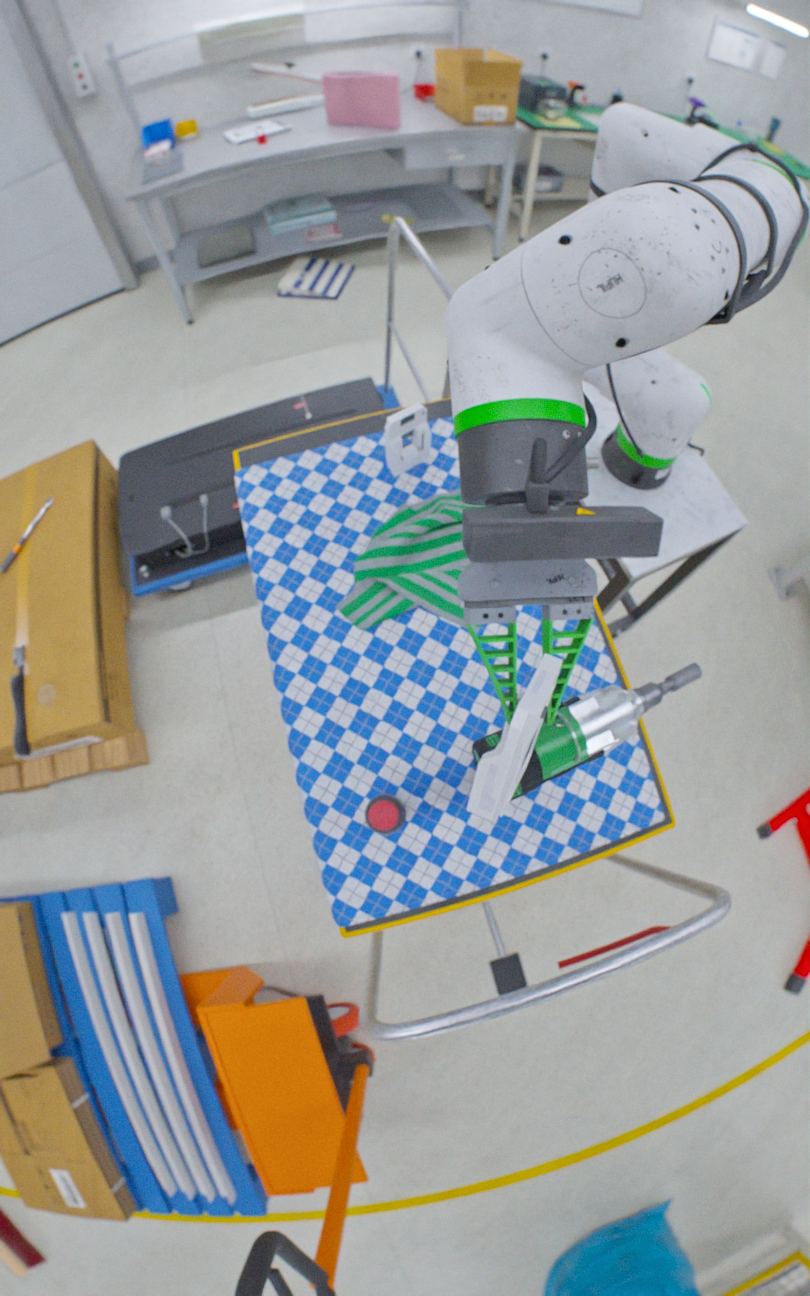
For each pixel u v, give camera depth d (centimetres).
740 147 31.5
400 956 133.8
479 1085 118.3
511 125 155.8
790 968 119.6
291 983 132.1
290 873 143.3
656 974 125.6
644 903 133.6
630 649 159.8
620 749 73.3
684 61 153.1
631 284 21.9
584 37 147.6
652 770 72.0
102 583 145.7
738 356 205.3
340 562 85.6
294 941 136.5
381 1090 119.3
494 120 153.4
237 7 118.2
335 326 216.0
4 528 147.4
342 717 77.3
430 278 226.7
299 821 148.3
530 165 190.9
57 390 217.8
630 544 28.6
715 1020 117.5
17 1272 71.1
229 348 215.5
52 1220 94.0
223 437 159.5
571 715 51.0
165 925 138.7
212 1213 91.9
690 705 152.5
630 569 86.3
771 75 146.6
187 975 127.5
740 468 181.9
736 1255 75.7
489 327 31.3
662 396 72.0
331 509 89.1
